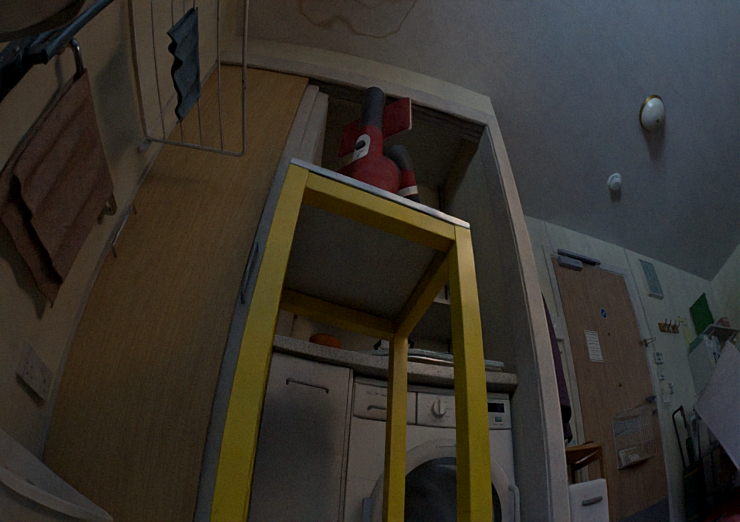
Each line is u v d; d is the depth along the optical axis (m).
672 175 2.275
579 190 2.515
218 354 0.903
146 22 0.941
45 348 0.622
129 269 0.953
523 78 2.003
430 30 1.877
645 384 2.036
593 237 2.828
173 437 0.736
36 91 0.486
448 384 1.193
